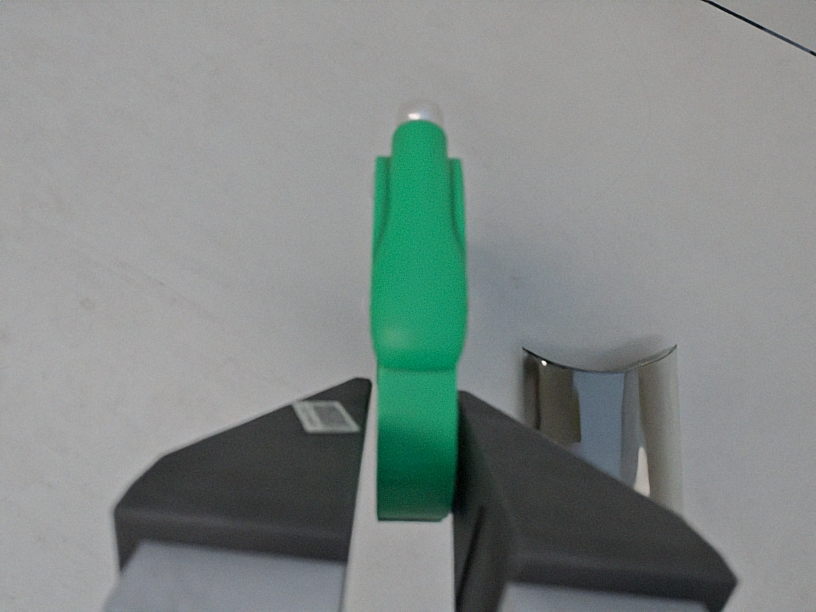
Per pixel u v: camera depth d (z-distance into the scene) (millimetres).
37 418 252
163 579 51
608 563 56
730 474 258
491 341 260
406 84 268
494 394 258
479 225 264
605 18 273
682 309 263
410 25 270
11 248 257
